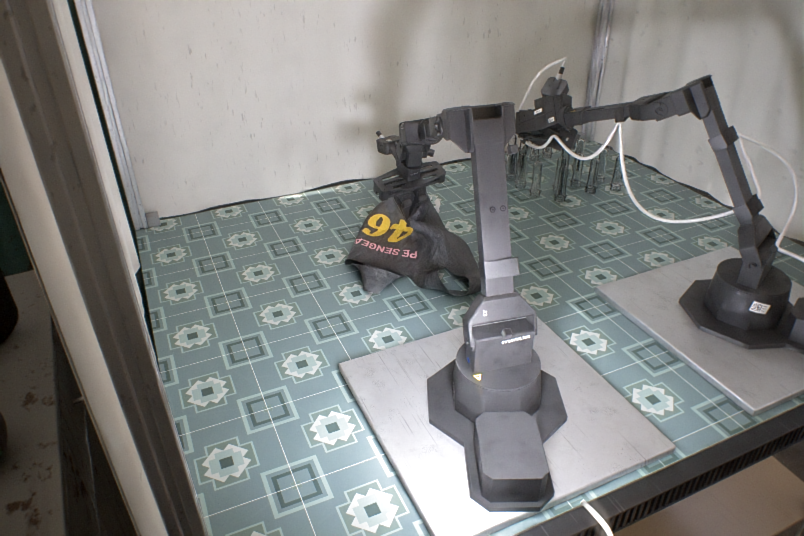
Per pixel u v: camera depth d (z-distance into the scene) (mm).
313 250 1366
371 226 1387
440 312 1165
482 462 777
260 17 1374
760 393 949
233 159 1520
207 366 1042
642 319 1114
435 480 820
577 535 783
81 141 342
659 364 1032
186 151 1452
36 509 708
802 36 1255
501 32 1644
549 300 1194
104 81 1277
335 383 1004
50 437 802
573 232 1422
